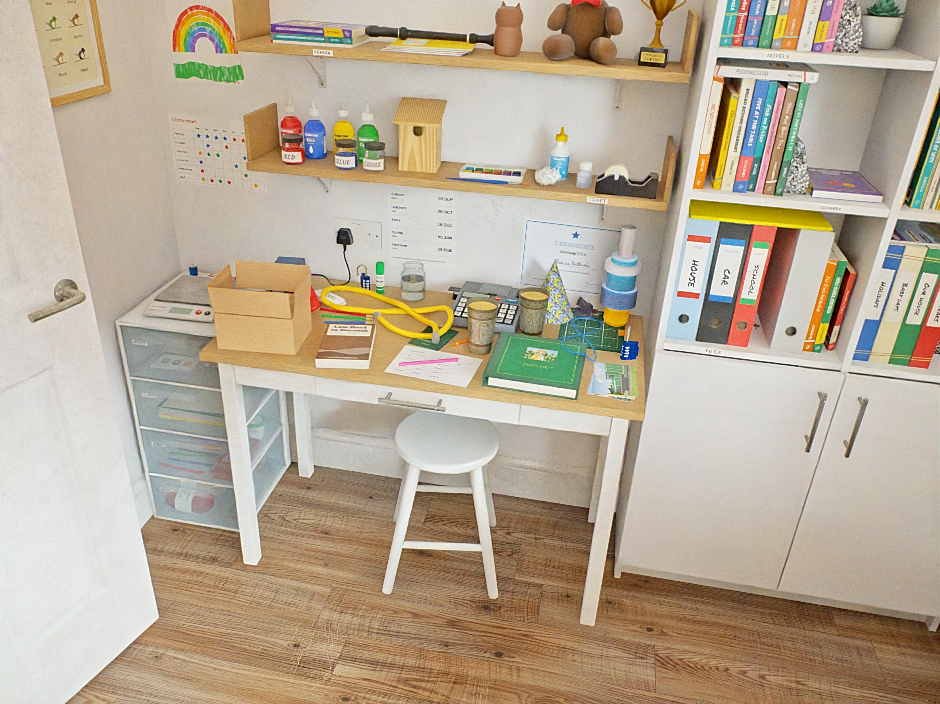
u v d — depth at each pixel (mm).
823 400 1823
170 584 2186
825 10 1535
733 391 1905
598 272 2185
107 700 1851
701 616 2163
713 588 2260
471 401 1858
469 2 1922
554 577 2273
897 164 1653
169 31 2101
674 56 1889
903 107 1660
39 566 1665
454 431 2141
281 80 2105
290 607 2130
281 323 1868
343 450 2646
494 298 2130
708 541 2132
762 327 1994
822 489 1986
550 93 1985
